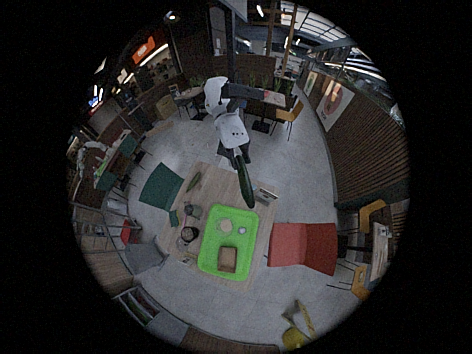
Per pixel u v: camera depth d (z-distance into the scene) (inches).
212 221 19.66
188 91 60.92
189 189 22.50
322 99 72.91
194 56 66.06
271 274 32.78
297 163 60.80
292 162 61.13
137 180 56.17
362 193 25.07
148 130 84.33
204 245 16.91
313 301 19.65
